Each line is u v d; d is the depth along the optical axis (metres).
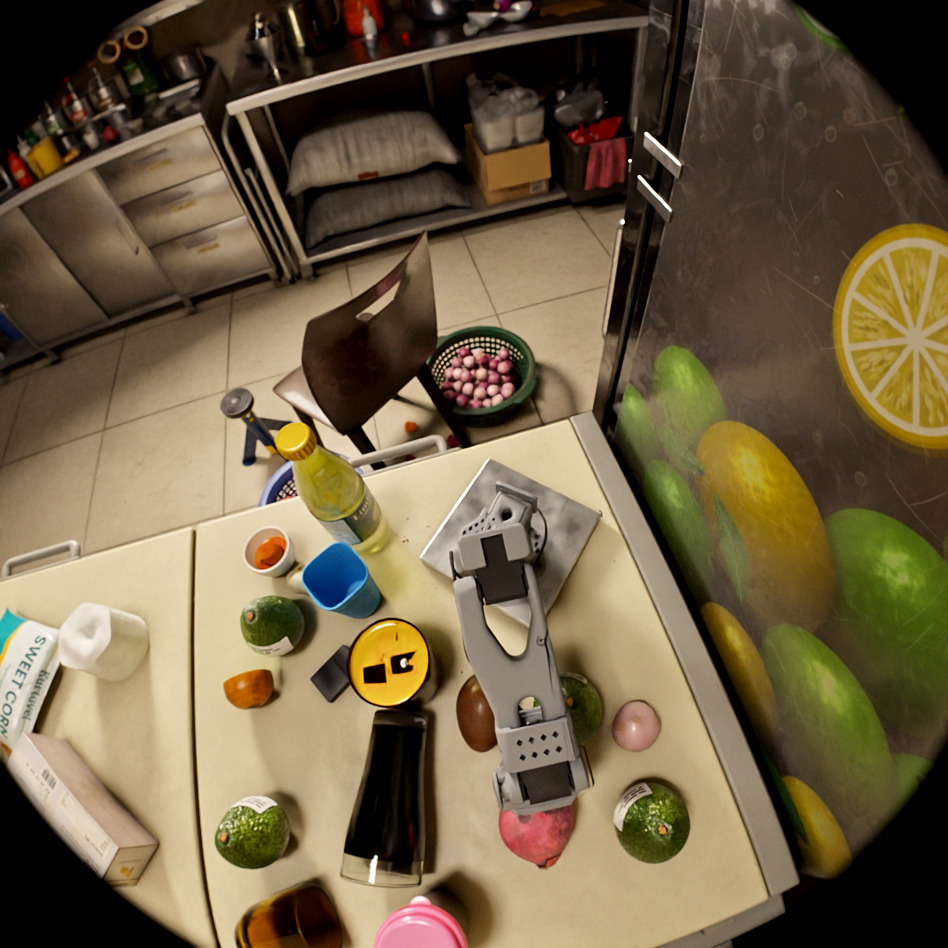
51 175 1.563
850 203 0.220
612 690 0.511
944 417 0.202
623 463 0.674
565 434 0.686
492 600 0.333
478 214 2.253
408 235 2.252
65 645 0.524
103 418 2.016
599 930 0.396
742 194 0.298
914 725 0.250
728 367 0.375
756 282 0.313
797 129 0.236
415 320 1.155
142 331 2.296
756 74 0.247
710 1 0.253
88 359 2.247
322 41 1.828
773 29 0.218
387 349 1.110
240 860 0.395
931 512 0.221
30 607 0.633
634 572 0.574
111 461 1.882
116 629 0.544
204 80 1.816
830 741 0.345
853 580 0.292
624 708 0.474
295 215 2.663
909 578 0.244
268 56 1.594
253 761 0.508
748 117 0.268
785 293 0.290
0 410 2.157
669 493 0.551
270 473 1.759
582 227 2.305
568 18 1.687
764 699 0.442
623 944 0.386
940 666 0.226
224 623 0.596
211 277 2.176
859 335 0.242
